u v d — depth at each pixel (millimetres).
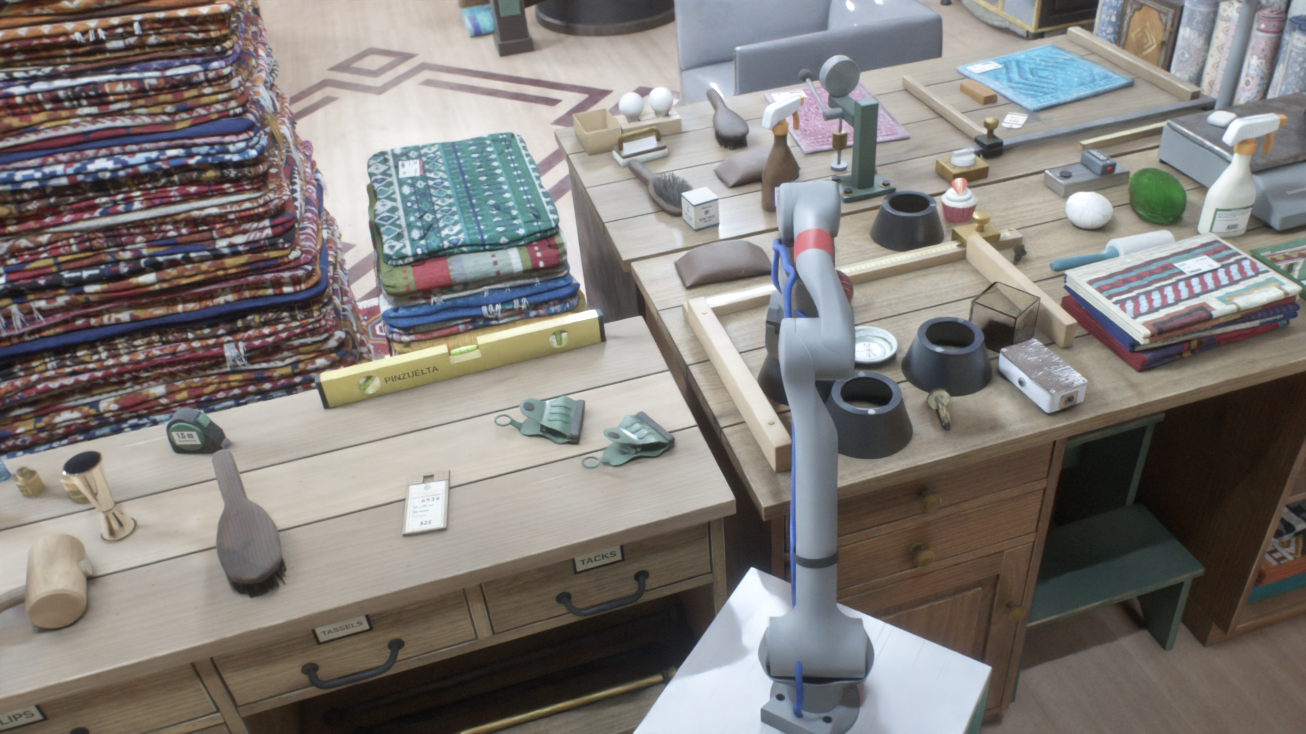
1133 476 2091
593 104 4635
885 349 1649
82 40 1740
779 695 1205
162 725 1299
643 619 1748
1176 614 2060
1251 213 1902
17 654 1226
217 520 1389
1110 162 2016
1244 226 1857
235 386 2203
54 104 1814
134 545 1361
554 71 4996
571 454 1450
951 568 1642
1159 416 1998
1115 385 1555
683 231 2058
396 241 2140
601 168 2312
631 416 1467
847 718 1183
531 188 2311
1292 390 1740
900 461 1452
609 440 1469
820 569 1108
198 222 1980
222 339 2119
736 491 1612
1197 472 2019
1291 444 1769
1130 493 2120
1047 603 1946
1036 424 1496
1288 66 3564
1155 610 2120
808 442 1073
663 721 1211
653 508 1354
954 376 1549
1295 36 3509
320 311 2165
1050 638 2166
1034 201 2024
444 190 2314
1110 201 2004
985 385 1572
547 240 2193
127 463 1498
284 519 1382
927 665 1249
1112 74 2513
